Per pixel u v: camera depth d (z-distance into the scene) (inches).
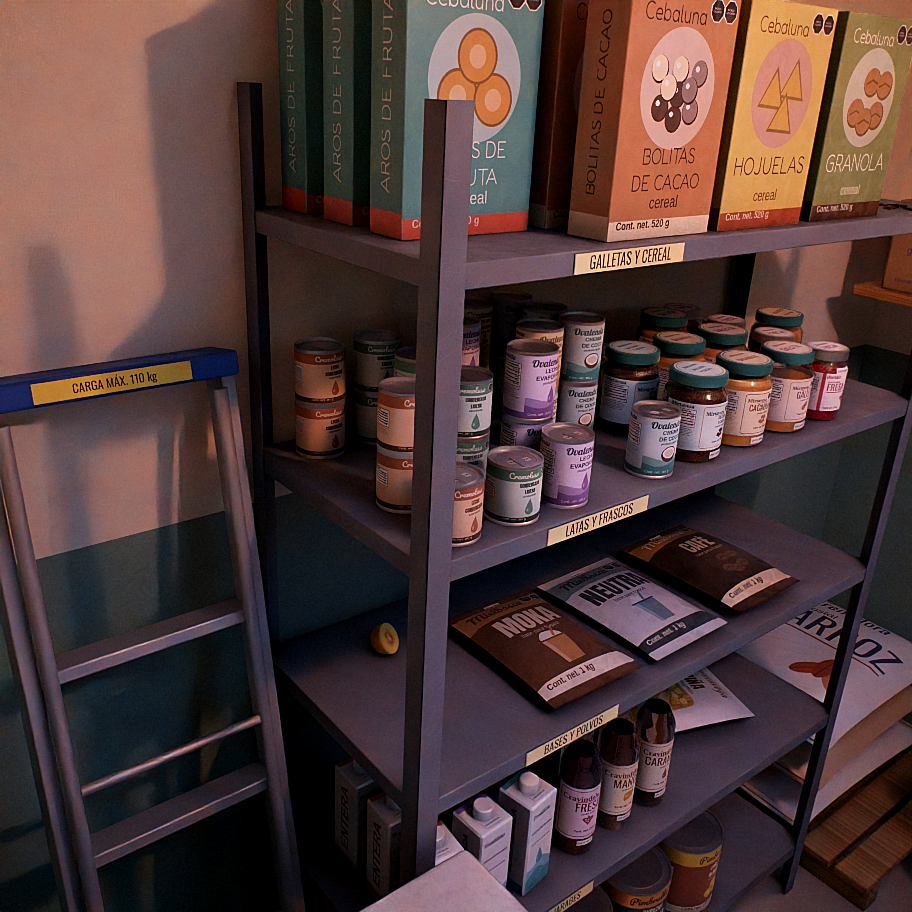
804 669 92.59
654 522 80.83
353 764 60.60
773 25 46.35
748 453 57.80
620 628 63.03
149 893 62.08
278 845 55.44
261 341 52.87
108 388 44.99
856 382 73.12
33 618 44.45
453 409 39.95
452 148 35.33
